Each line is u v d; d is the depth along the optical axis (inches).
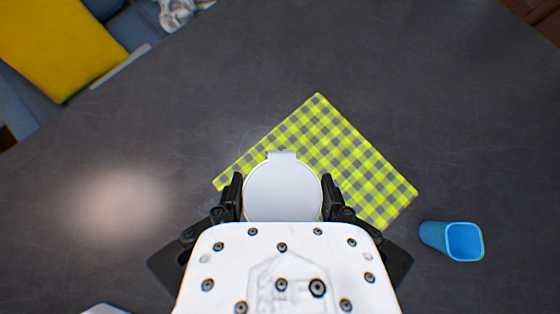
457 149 20.43
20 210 19.17
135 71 21.83
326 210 6.85
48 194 19.45
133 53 40.41
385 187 19.66
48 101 37.17
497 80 21.82
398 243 18.79
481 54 22.38
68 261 18.39
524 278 18.30
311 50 22.38
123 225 18.97
